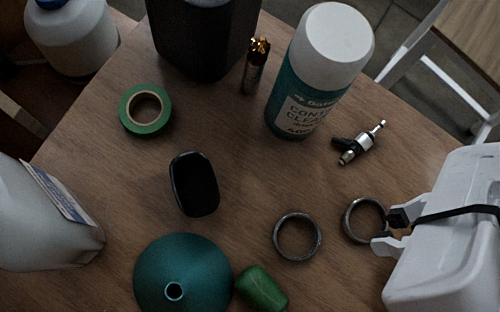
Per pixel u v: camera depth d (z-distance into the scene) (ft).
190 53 1.383
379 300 1.518
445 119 4.609
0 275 1.405
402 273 0.930
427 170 1.647
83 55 1.947
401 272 0.935
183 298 1.283
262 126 1.621
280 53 1.695
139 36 1.657
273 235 1.491
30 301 1.398
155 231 1.501
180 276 1.264
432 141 1.677
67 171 1.515
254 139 1.607
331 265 1.531
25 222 0.869
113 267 1.458
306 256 1.484
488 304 0.788
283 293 1.437
